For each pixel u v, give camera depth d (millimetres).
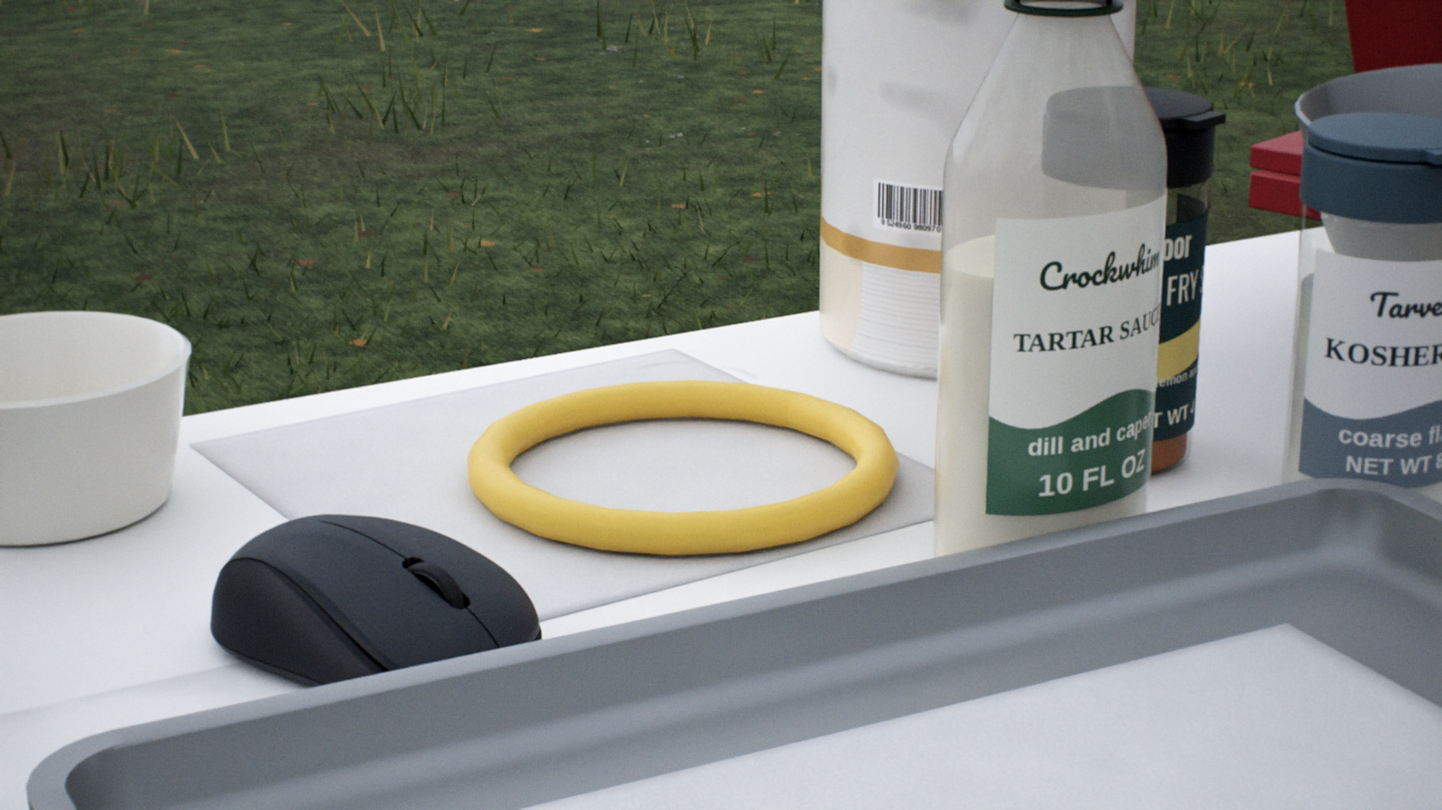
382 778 593
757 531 737
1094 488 711
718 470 813
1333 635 677
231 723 579
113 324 810
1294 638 672
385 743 596
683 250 3875
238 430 853
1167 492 793
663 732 621
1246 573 712
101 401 733
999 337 689
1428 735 615
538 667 614
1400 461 753
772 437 844
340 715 591
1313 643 669
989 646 669
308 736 587
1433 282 735
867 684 648
